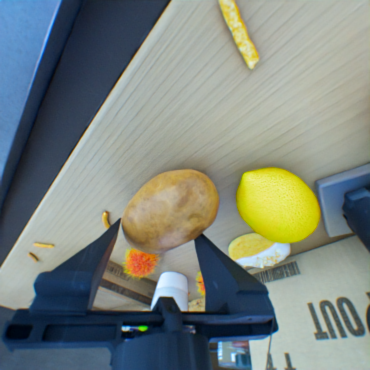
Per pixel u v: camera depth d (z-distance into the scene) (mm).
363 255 203
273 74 124
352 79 120
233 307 129
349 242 220
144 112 150
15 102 217
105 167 193
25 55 183
